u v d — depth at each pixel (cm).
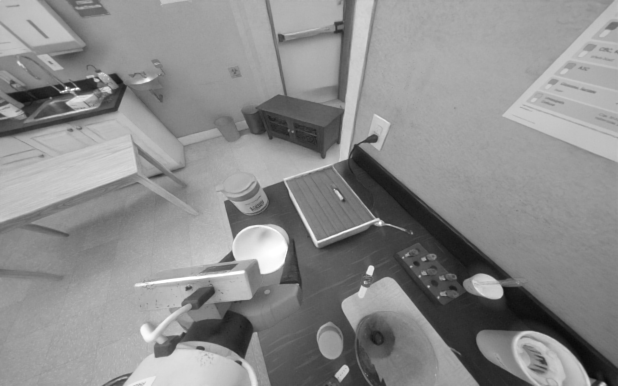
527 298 40.0
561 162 27.5
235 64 199.1
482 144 35.7
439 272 48.1
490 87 30.9
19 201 103.7
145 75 172.9
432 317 45.3
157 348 11.0
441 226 53.2
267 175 201.9
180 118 221.0
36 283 144.2
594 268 29.4
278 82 231.9
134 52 162.9
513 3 24.9
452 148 41.4
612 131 22.5
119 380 73.9
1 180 117.0
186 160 228.8
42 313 130.3
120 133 158.9
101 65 161.5
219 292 13.1
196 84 199.9
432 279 47.2
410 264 49.8
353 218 52.2
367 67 53.1
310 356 42.3
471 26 29.6
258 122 238.8
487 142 34.8
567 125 25.4
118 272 145.1
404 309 46.3
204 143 249.5
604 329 31.7
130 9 143.7
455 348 41.5
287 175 199.7
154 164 163.8
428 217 56.4
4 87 150.4
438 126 42.0
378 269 53.1
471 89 33.4
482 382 37.9
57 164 123.6
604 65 21.1
